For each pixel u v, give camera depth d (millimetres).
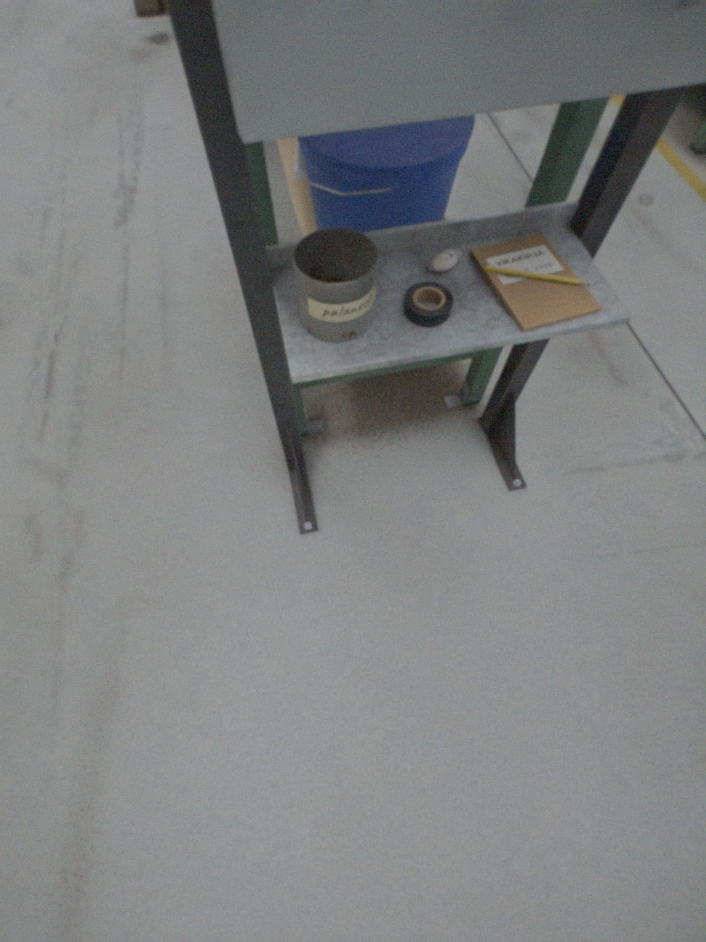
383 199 744
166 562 923
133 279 1298
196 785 752
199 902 688
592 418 1083
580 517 968
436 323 550
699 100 1727
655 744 780
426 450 1043
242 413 1089
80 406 1098
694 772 762
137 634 860
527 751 774
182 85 1787
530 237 618
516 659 840
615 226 1403
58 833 726
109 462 1028
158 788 751
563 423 1076
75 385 1127
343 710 801
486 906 686
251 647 849
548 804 741
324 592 895
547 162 633
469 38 269
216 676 826
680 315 1233
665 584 903
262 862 708
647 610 880
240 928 675
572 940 670
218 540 944
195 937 671
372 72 272
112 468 1021
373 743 779
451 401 1097
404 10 252
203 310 1244
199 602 886
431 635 858
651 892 694
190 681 823
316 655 842
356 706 804
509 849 716
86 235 1384
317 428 1065
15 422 1077
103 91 1763
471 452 1040
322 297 484
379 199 744
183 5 351
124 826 729
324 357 533
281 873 702
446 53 273
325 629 863
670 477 1011
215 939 670
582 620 871
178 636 858
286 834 723
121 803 742
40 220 1414
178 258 1339
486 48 275
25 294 1269
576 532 952
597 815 735
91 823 731
